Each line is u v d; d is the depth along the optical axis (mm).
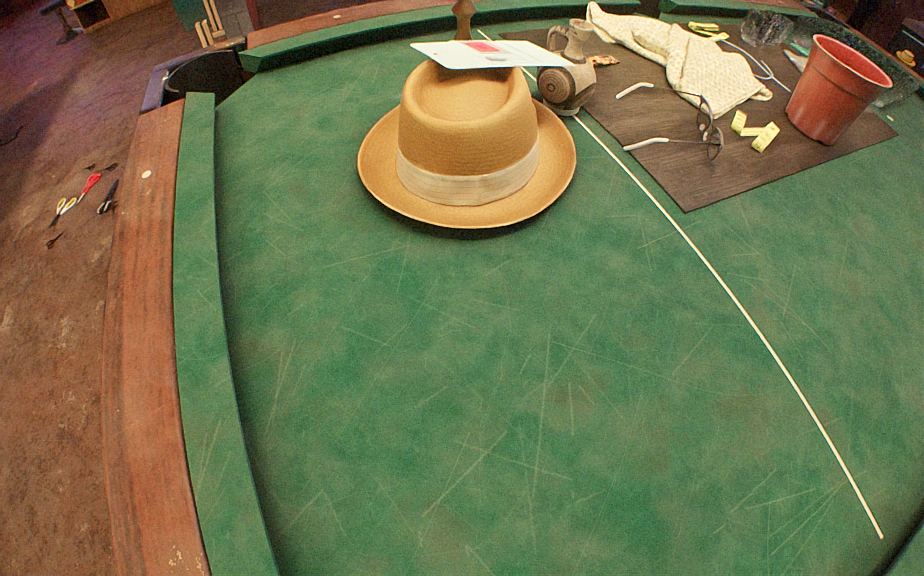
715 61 618
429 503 299
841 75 467
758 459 309
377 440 325
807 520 273
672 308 394
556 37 713
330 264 418
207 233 392
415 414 338
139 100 2022
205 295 351
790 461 305
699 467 309
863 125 650
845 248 449
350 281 407
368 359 363
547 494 303
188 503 252
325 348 368
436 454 320
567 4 740
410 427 332
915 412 317
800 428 321
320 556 273
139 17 2996
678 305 396
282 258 422
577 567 271
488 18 726
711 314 391
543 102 573
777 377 351
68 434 984
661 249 435
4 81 2635
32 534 798
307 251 427
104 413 283
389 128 534
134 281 356
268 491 298
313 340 372
